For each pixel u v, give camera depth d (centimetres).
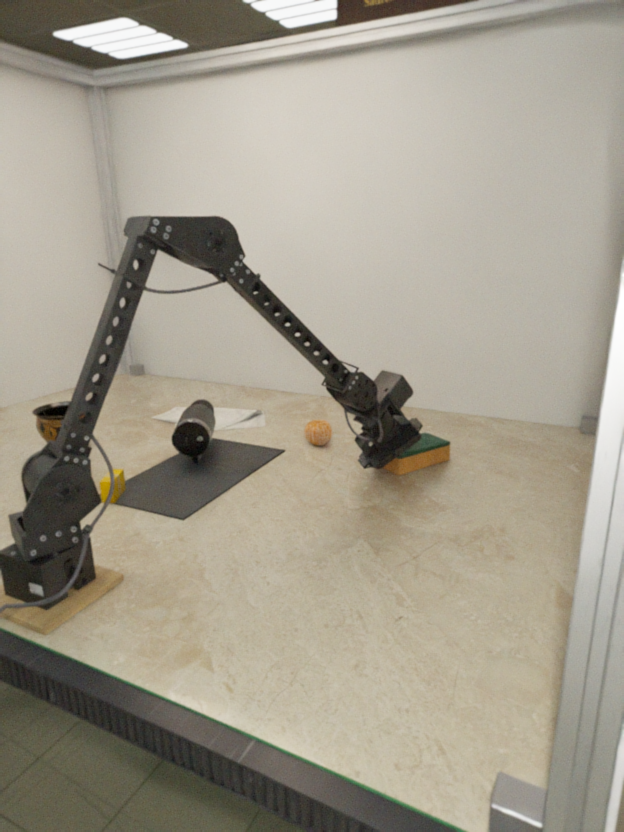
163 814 140.8
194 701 63.7
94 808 142.7
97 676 67.9
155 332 204.6
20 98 166.0
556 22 128.3
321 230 165.8
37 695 70.8
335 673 67.3
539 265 142.7
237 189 174.4
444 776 54.8
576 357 144.6
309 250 169.2
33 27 318.9
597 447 36.6
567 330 143.8
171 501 109.9
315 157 160.8
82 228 189.5
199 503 108.9
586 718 43.1
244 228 177.0
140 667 68.7
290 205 168.1
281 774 55.4
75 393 78.8
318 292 171.6
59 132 178.0
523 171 138.7
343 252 164.6
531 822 47.0
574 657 41.2
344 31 144.7
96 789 147.4
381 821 51.1
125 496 112.3
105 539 97.5
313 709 62.4
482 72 137.1
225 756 57.4
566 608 78.5
